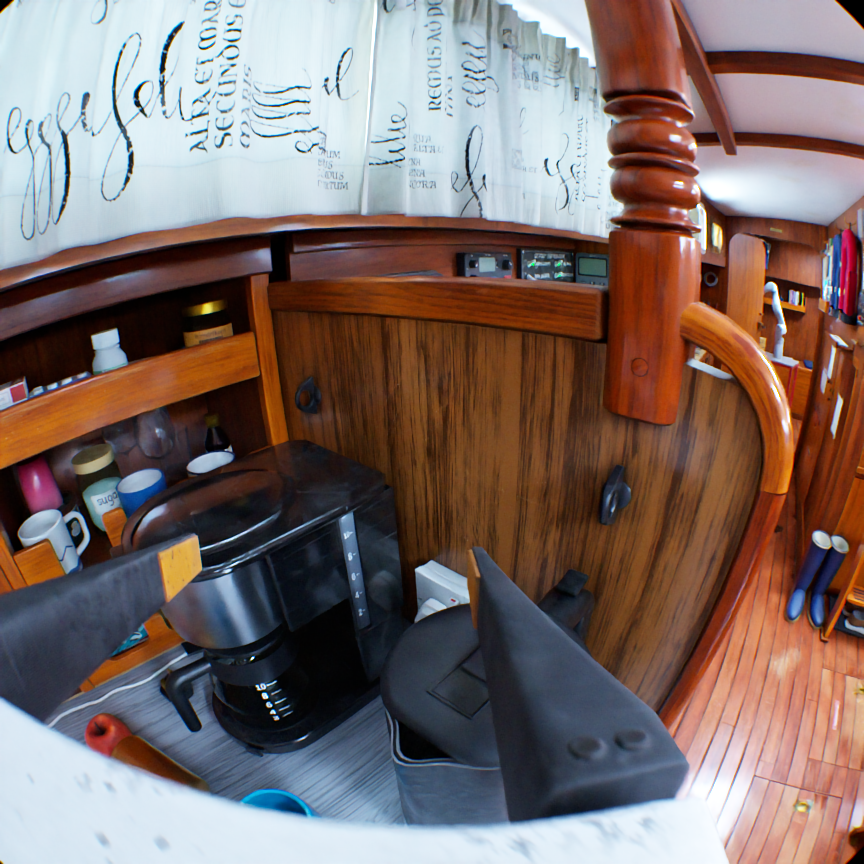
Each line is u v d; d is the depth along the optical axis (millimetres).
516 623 84
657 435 295
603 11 182
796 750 848
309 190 320
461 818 237
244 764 411
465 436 426
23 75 113
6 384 377
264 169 301
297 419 640
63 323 580
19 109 127
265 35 244
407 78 338
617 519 339
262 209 313
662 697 348
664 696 346
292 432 664
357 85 326
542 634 78
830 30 216
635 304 267
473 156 457
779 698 1090
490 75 444
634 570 340
